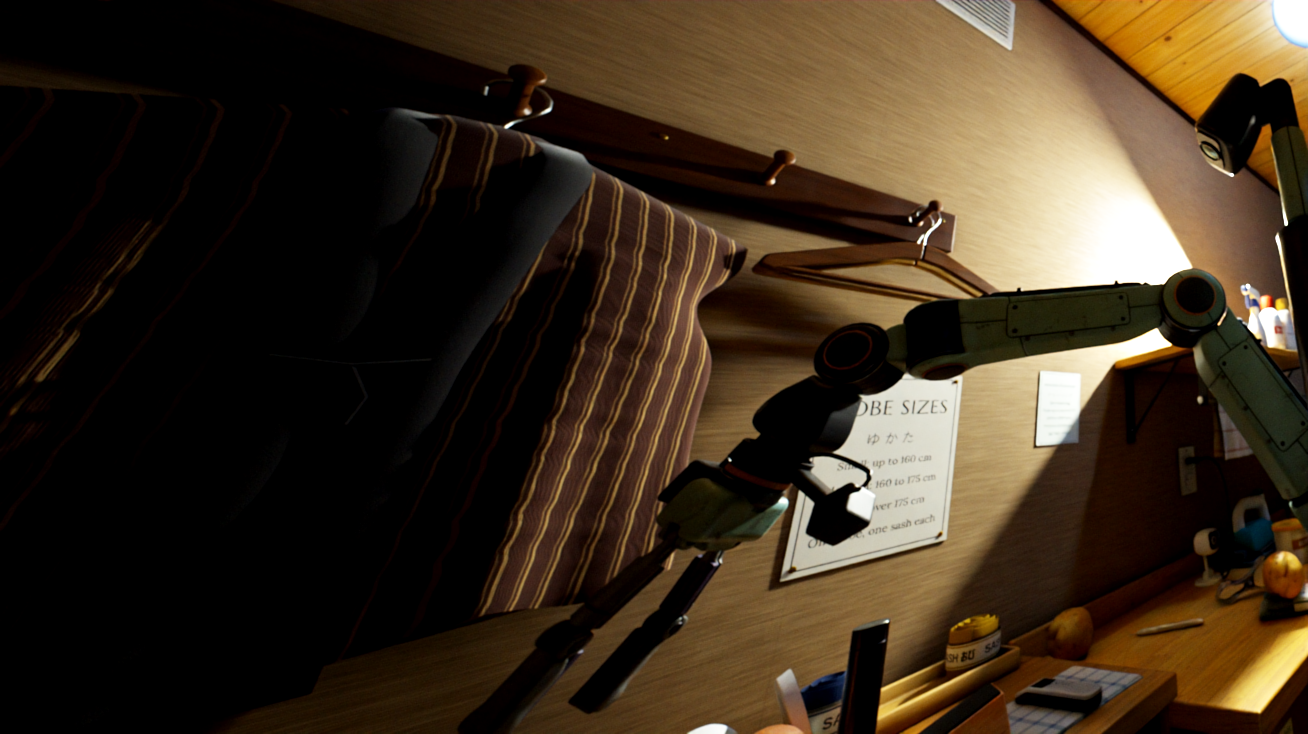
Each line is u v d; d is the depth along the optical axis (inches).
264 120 14.41
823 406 12.75
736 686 20.55
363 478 13.75
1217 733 21.80
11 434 10.71
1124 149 58.45
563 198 18.52
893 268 31.19
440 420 15.12
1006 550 32.01
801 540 23.59
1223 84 71.22
